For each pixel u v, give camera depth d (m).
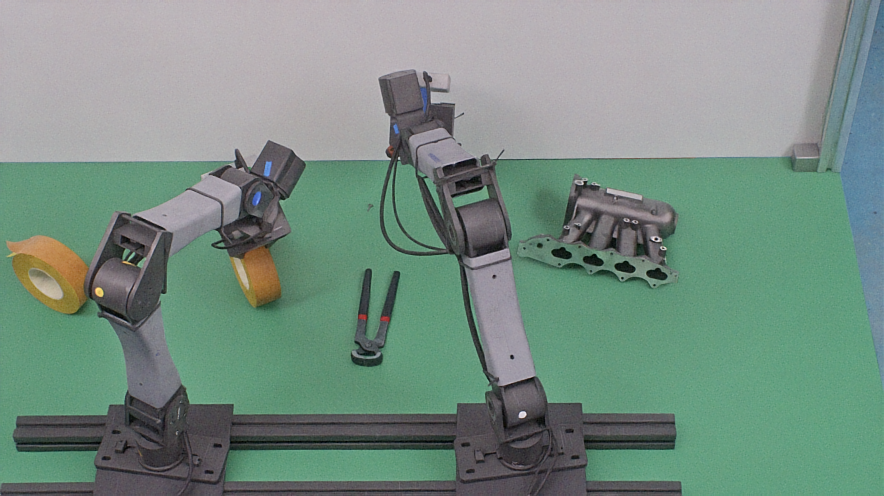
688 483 2.426
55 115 2.814
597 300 2.659
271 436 2.457
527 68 2.711
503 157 2.871
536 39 2.663
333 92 2.760
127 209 2.821
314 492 2.395
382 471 2.455
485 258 2.255
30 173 2.884
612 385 2.547
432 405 2.532
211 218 2.224
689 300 2.654
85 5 2.626
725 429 2.487
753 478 2.429
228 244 2.460
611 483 2.382
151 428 2.366
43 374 2.593
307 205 2.816
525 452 2.351
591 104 2.771
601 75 2.720
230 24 2.650
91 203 2.833
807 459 2.448
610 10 2.614
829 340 2.593
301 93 2.763
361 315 2.636
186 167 2.884
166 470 2.397
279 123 2.818
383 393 2.549
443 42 2.671
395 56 2.696
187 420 2.470
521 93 2.754
